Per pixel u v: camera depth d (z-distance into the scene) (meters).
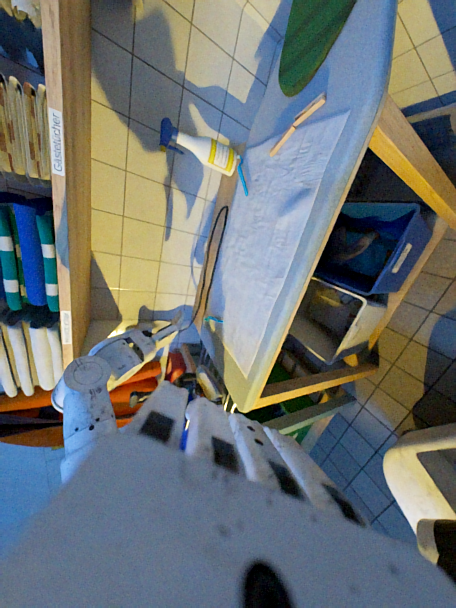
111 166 0.642
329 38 0.344
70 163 0.398
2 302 0.671
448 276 0.804
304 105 0.400
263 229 0.495
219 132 0.733
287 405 1.020
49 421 0.780
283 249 0.428
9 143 0.355
